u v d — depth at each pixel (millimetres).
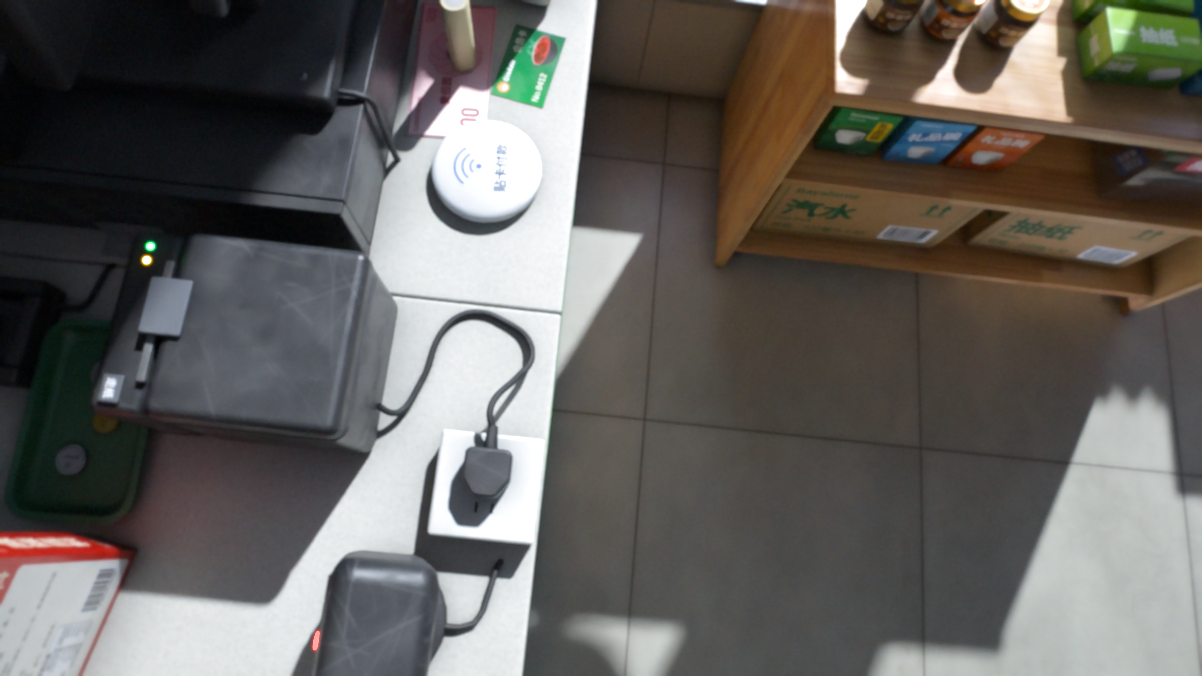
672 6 1491
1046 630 1510
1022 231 1515
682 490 1537
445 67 740
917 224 1494
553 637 1447
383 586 459
